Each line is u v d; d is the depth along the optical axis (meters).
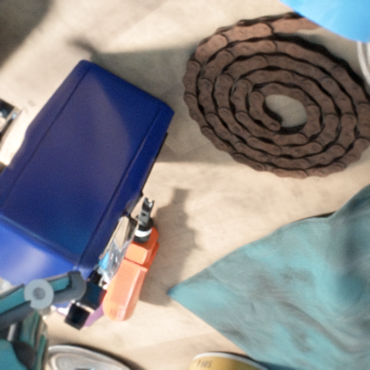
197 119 0.412
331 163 0.402
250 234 0.489
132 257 0.519
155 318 0.632
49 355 0.762
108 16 0.385
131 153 0.393
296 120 0.395
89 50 0.410
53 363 0.779
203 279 0.549
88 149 0.384
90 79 0.407
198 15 0.364
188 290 0.570
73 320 0.383
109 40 0.399
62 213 0.359
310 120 0.382
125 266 0.529
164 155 0.458
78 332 0.716
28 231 0.349
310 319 0.540
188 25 0.371
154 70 0.404
